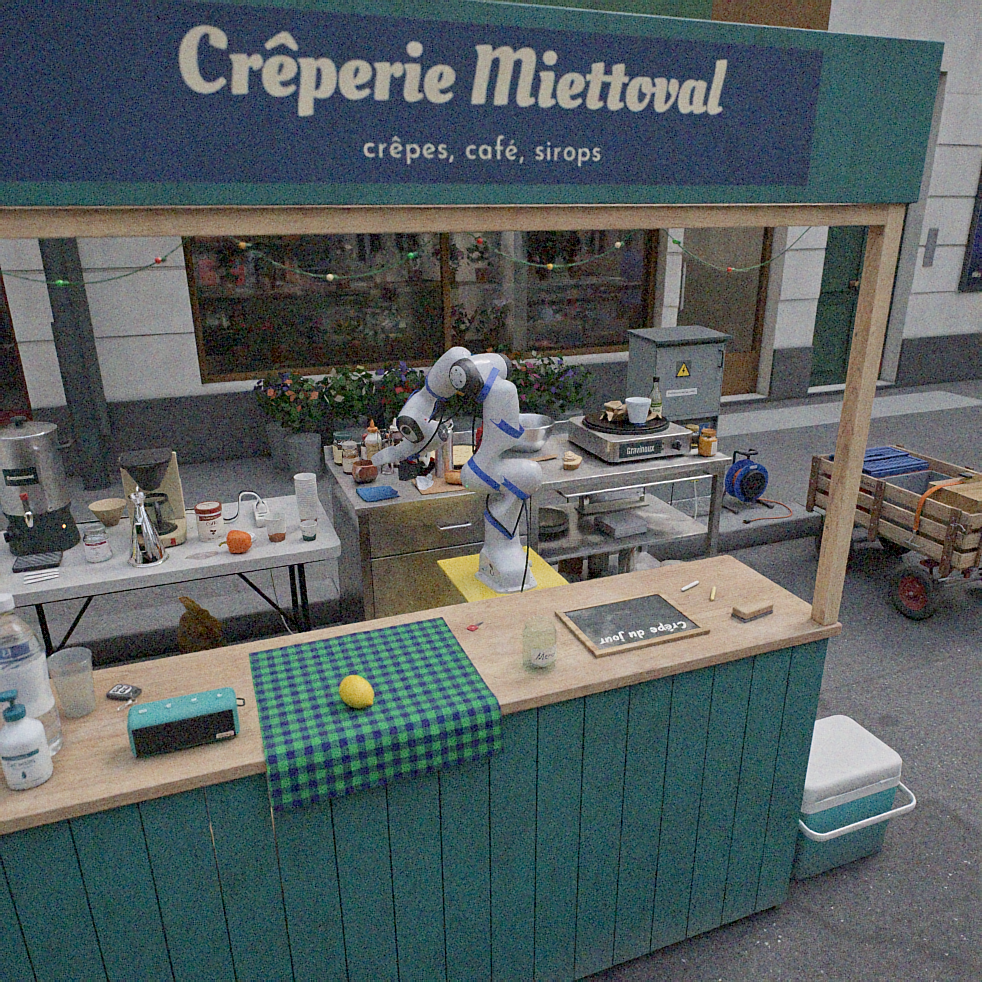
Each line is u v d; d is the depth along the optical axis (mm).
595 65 1228
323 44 1084
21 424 2644
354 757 1466
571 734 1687
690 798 1893
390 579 2898
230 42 1045
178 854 1435
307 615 2924
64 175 1026
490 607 1957
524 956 1862
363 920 1646
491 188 1232
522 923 1823
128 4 992
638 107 1274
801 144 1404
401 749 1498
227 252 6061
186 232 1111
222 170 1090
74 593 2505
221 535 2835
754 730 1897
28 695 1370
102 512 2903
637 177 1313
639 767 1795
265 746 1443
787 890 2161
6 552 2744
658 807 1862
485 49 1162
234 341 5964
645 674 1688
